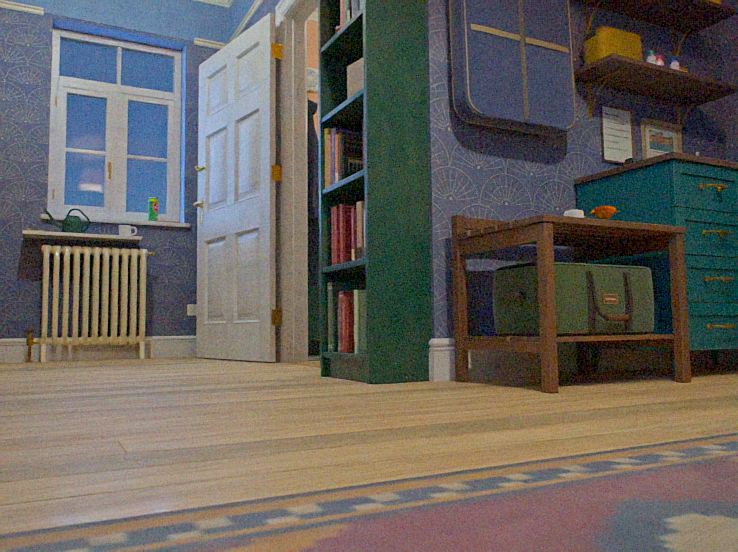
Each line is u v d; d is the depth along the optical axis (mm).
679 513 641
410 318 2291
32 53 4342
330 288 2544
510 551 539
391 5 2358
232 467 905
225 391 2012
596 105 2792
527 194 2569
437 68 2412
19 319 4182
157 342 4558
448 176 2397
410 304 2295
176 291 4658
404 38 2373
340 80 2704
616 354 2706
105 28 4580
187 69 4823
